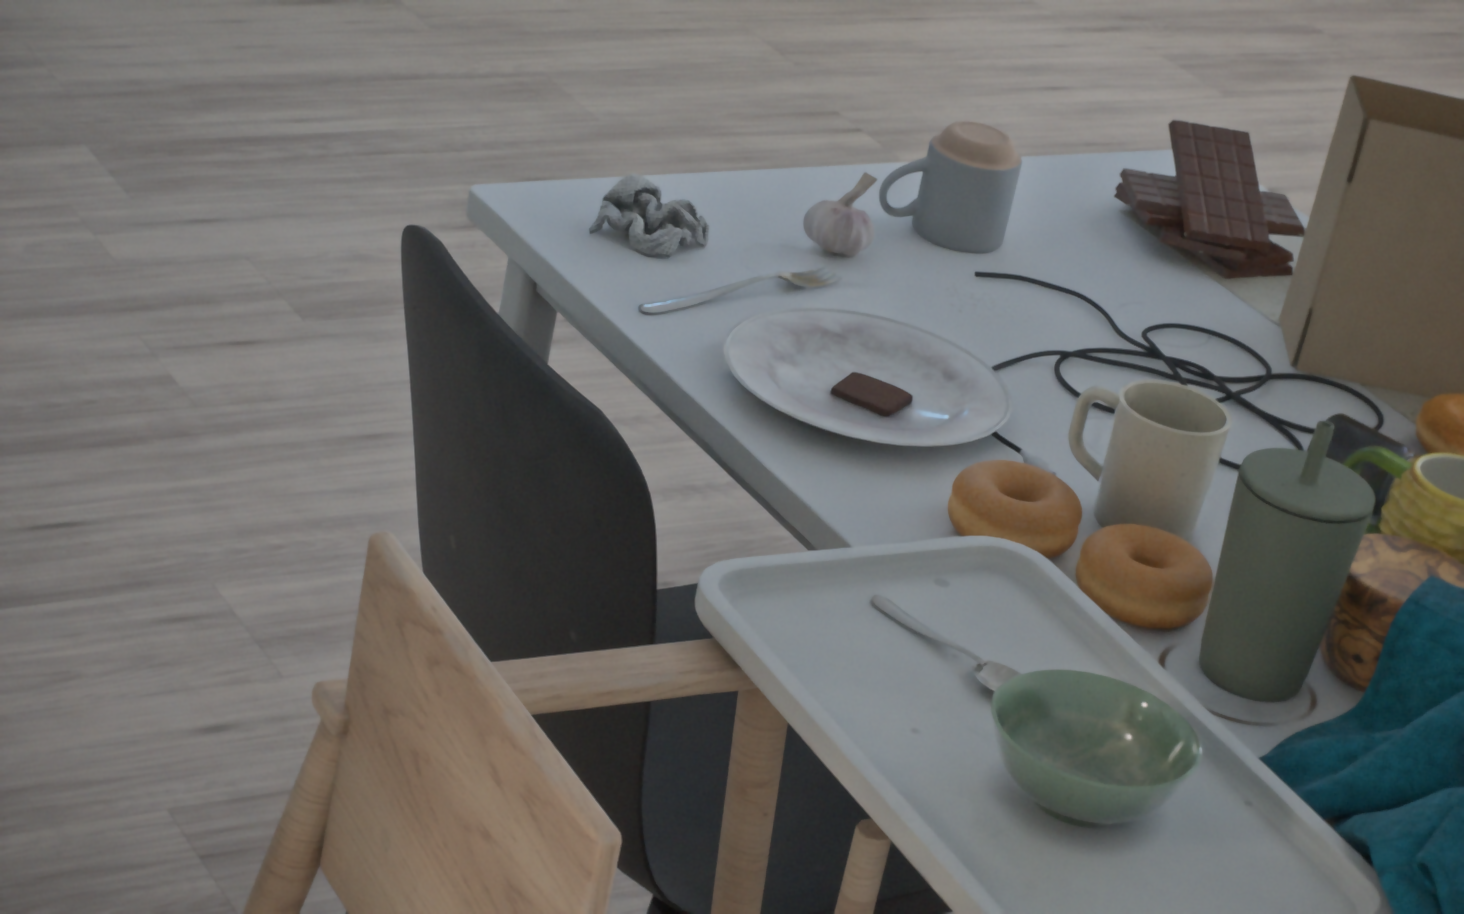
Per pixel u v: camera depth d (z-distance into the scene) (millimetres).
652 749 2454
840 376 2347
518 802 1584
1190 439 2161
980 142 2597
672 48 5174
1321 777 1915
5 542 3382
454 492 2281
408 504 3631
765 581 1971
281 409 3779
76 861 2900
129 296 3973
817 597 1971
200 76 4677
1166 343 2537
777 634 1921
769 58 5221
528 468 2139
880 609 1971
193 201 4270
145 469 3585
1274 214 2735
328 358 3925
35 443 3589
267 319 3990
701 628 2606
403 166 4516
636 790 2165
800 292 2486
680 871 2301
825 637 1929
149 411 3710
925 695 1890
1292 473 2009
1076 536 2166
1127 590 2080
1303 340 2596
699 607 1927
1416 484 2147
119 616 3294
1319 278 2503
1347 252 2491
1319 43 5900
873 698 1875
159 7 4903
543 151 4667
